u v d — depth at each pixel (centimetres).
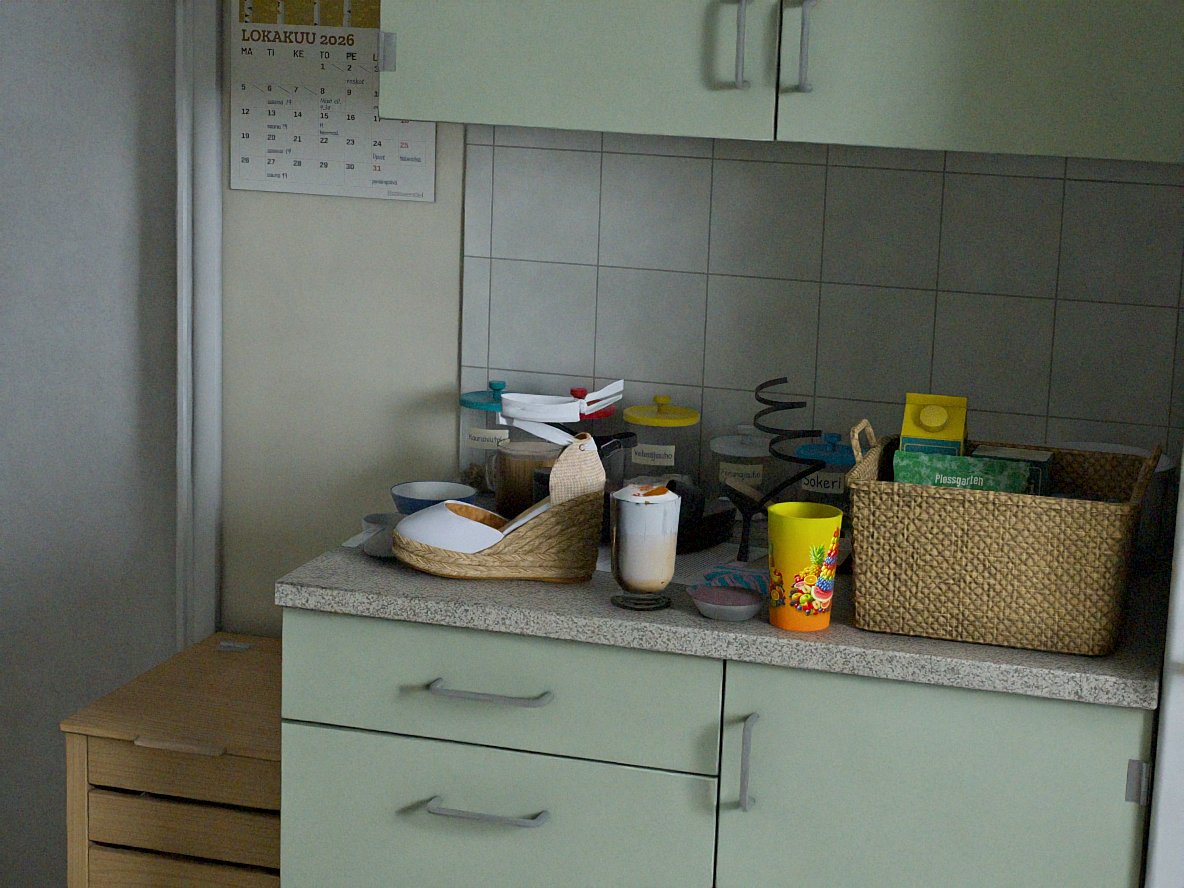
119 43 333.9
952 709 248.3
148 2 331.5
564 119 276.8
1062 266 295.3
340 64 318.2
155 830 298.2
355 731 269.3
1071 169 292.8
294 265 326.1
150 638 350.2
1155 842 242.8
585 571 269.5
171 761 295.6
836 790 253.7
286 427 331.0
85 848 301.4
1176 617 237.8
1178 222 290.2
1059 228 294.5
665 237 309.4
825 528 251.1
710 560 281.9
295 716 271.0
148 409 343.3
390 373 325.0
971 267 298.6
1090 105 259.2
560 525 267.9
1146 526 281.8
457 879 268.9
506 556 269.3
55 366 346.4
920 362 302.7
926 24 262.7
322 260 324.8
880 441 270.5
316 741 270.8
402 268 321.6
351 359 326.3
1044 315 297.0
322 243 324.3
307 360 328.2
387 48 281.4
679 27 270.8
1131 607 267.8
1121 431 296.9
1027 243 296.0
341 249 323.7
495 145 313.8
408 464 326.7
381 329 324.1
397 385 325.0
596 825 262.6
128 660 352.0
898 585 251.5
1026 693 243.7
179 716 301.3
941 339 301.3
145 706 304.8
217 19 321.4
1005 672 243.9
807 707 252.9
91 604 352.1
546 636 258.0
